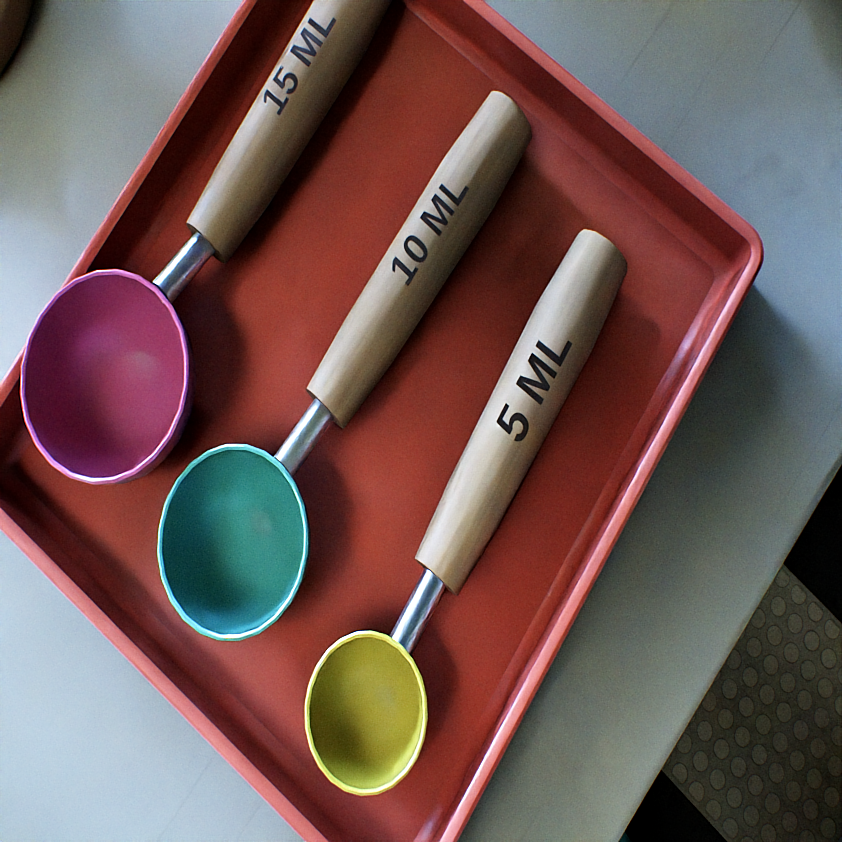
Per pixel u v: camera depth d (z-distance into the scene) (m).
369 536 0.181
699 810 1.045
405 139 0.194
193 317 0.189
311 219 0.191
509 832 0.176
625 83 0.198
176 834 0.178
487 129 0.177
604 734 0.178
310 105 0.181
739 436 0.186
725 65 0.198
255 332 0.188
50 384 0.176
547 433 0.174
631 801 0.177
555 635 0.164
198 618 0.166
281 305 0.189
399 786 0.174
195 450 0.185
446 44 0.196
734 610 0.181
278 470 0.172
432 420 0.184
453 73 0.195
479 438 0.170
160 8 0.204
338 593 0.180
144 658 0.166
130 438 0.184
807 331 0.189
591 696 0.180
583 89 0.179
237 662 0.178
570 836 0.176
